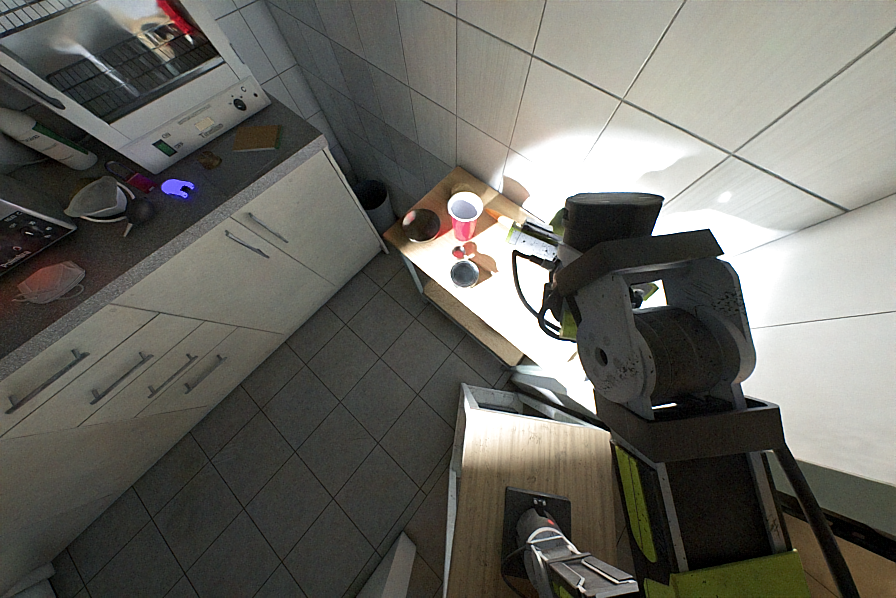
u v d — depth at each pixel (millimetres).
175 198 675
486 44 481
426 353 1417
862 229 301
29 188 611
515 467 517
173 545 1114
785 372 269
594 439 537
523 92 504
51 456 764
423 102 717
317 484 1198
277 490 1188
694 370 119
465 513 490
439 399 1334
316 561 1101
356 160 1451
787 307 315
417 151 935
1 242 551
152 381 873
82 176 698
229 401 1320
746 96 316
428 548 1120
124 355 748
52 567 1082
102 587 1064
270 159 726
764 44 280
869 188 306
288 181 810
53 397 673
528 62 455
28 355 556
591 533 481
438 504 1176
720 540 116
